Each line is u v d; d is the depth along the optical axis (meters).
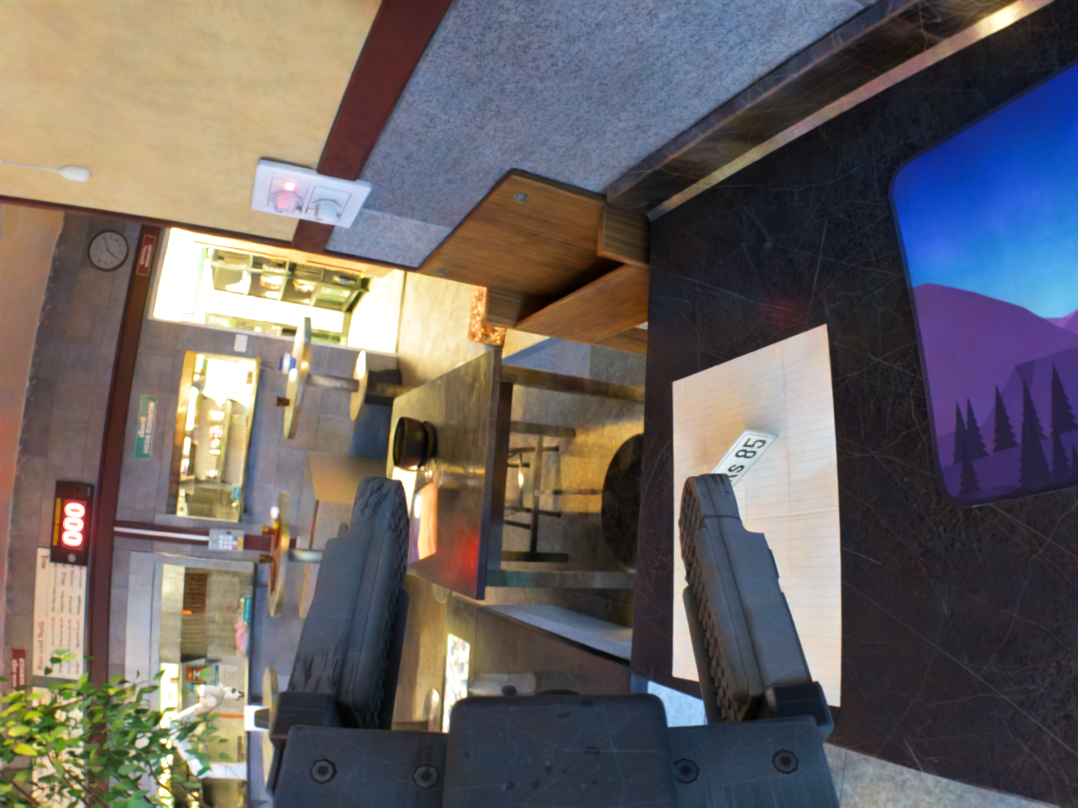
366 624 0.143
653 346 0.759
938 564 0.414
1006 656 0.356
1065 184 0.350
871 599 0.459
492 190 0.796
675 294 0.733
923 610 0.418
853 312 0.510
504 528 3.336
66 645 4.363
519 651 1.987
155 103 0.621
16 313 4.012
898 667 0.427
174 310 7.624
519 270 1.042
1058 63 0.353
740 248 0.643
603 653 1.632
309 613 0.144
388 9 0.486
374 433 5.702
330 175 0.772
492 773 0.086
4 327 3.806
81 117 0.633
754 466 0.591
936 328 0.436
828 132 0.549
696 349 0.688
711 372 0.662
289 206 0.806
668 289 0.746
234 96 0.619
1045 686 0.329
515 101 0.620
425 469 1.789
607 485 1.654
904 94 0.474
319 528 4.322
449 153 0.725
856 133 0.519
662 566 0.691
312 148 0.728
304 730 0.111
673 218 0.753
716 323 0.664
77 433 4.621
